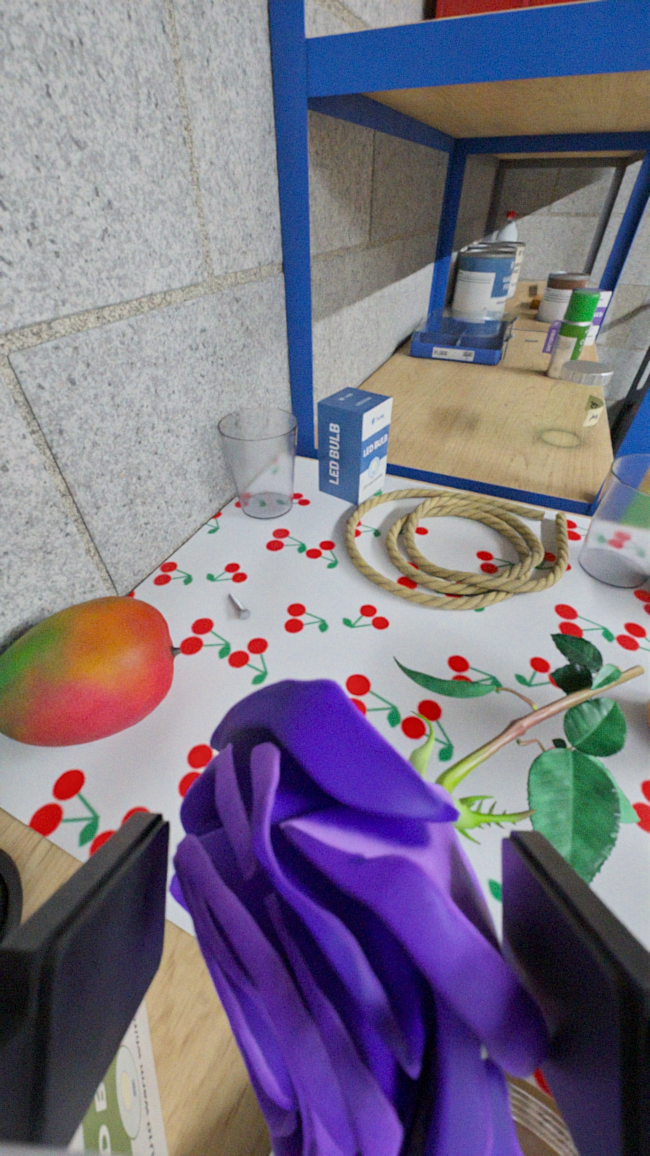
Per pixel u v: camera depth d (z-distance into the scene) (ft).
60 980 0.174
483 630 1.209
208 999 0.660
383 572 1.396
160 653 0.929
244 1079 0.597
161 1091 0.589
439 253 3.710
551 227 5.514
